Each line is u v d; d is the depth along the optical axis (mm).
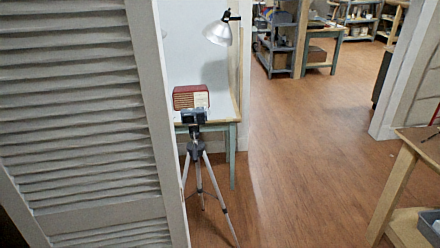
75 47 525
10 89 532
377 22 5781
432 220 1576
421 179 2249
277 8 4384
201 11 1924
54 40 503
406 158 1376
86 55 525
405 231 1557
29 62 511
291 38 4203
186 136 2542
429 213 1548
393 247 1727
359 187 2191
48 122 585
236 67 2224
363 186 2199
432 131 1358
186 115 1260
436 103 2590
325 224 1893
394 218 1637
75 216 731
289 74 4425
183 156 2619
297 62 4094
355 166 2415
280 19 3829
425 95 2530
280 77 4321
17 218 696
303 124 3064
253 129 3004
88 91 570
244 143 2613
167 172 711
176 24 1955
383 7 6080
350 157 2528
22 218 699
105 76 561
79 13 498
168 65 2113
